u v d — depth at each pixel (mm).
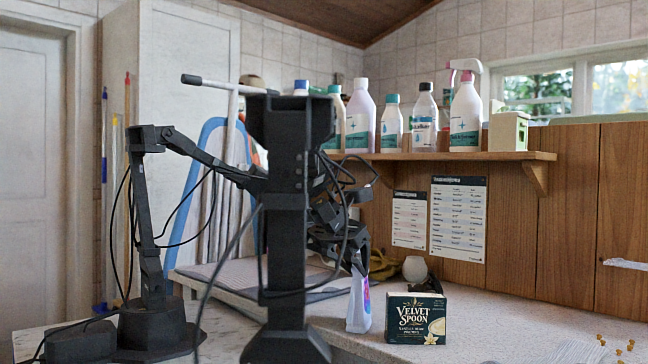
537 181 1020
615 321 936
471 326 894
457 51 3686
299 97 467
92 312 2573
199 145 1395
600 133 993
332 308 995
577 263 1021
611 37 2904
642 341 825
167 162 2372
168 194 2382
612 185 970
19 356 815
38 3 2368
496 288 1156
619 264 865
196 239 1431
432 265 1290
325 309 987
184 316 902
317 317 933
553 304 1052
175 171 2407
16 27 2452
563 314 978
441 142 1267
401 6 3823
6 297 2457
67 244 2646
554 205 1055
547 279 1067
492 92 3646
